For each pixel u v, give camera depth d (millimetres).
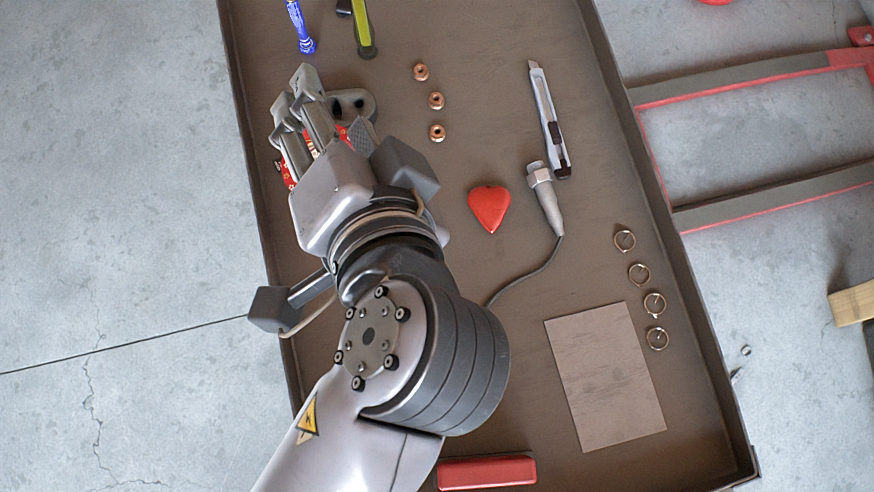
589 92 629
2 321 1353
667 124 1473
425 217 346
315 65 636
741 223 1411
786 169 1445
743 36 1536
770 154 1454
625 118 604
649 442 544
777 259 1390
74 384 1320
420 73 625
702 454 541
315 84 417
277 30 646
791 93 1497
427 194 355
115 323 1354
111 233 1406
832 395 1311
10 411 1302
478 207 586
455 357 264
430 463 297
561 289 578
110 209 1420
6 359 1331
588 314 570
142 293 1371
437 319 261
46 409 1305
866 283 1204
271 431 1298
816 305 1363
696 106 1485
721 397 542
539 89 624
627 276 581
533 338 566
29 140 1466
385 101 626
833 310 1348
